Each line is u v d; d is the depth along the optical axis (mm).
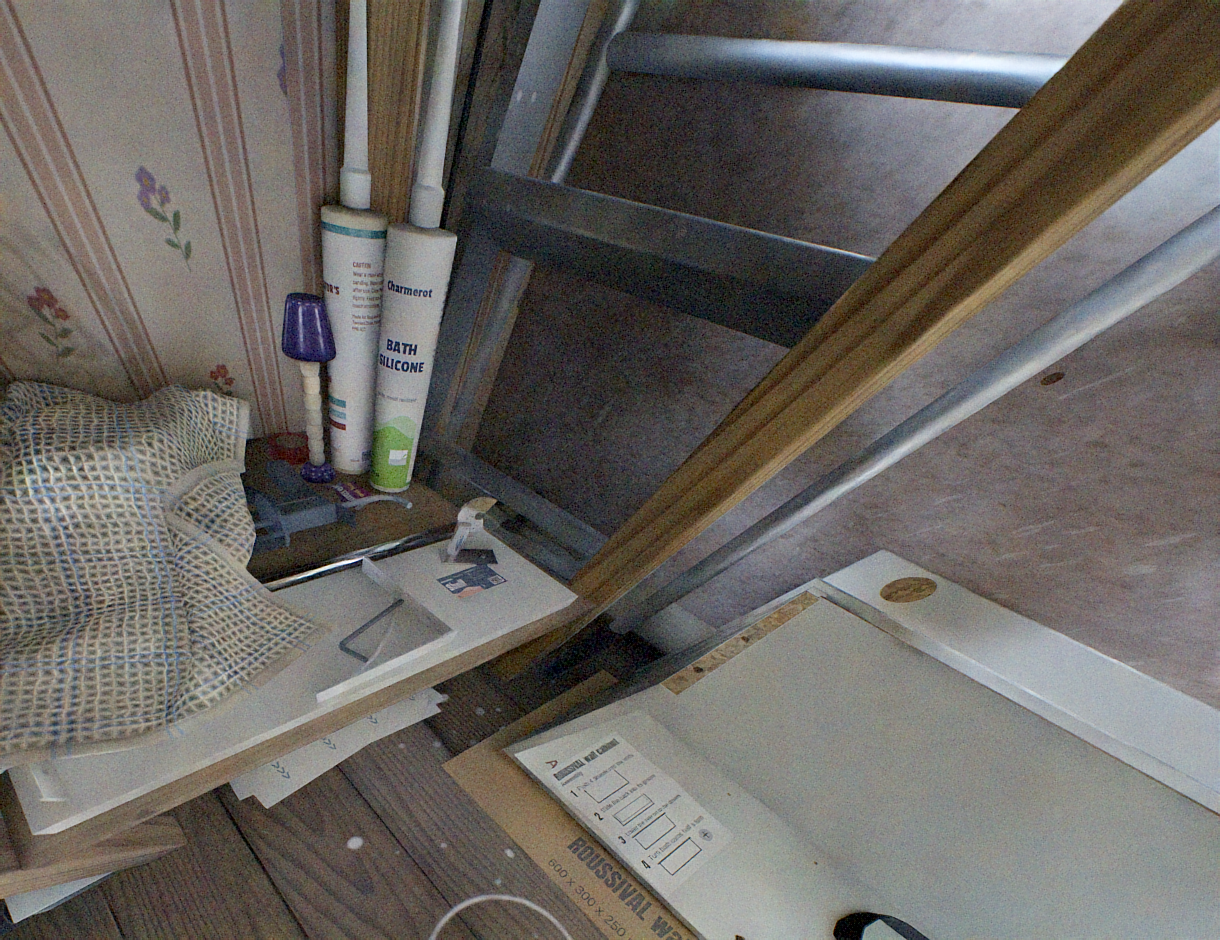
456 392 582
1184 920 275
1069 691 340
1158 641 305
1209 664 295
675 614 596
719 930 403
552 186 291
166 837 372
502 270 459
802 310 240
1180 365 244
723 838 459
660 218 259
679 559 544
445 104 204
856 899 436
